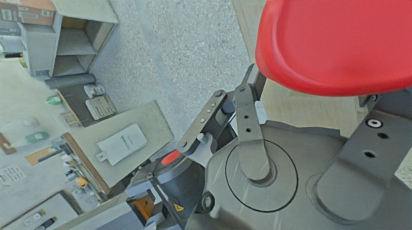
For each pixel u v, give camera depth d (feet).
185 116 4.812
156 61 4.410
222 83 3.519
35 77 5.892
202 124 0.296
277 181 0.174
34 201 5.265
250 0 0.528
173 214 0.488
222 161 0.225
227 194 0.190
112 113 7.379
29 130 5.493
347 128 0.540
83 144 3.371
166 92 4.796
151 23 3.878
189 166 0.514
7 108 5.178
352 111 0.510
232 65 3.188
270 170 0.174
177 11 3.327
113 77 6.264
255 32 0.563
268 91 0.635
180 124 5.154
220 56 3.245
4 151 4.916
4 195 4.789
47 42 4.089
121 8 4.228
